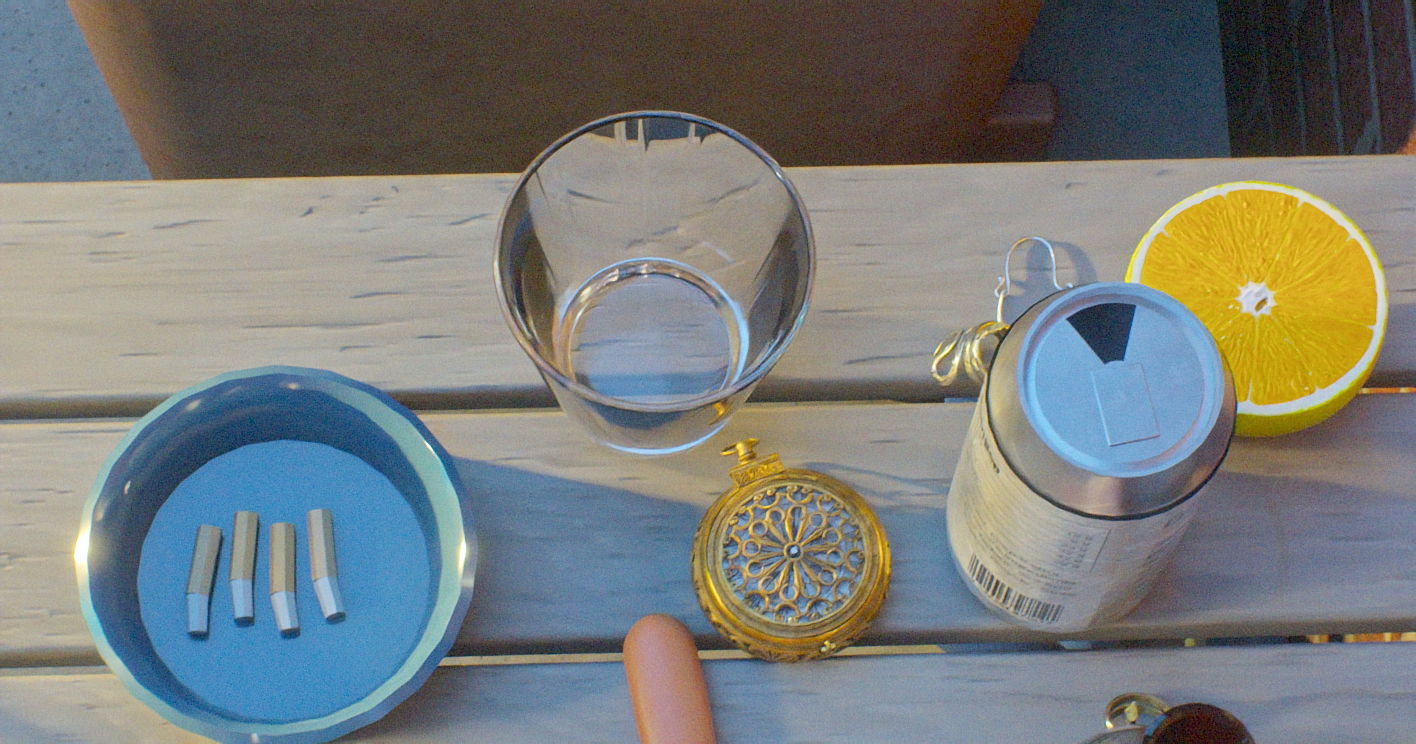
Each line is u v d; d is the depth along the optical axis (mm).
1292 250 1128
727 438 1152
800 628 1109
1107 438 1000
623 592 1135
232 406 1120
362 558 1128
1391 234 1179
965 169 1182
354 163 1678
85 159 1942
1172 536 1052
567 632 1131
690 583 1137
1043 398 1004
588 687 1125
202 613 1115
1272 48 1882
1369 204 1182
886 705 1126
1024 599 1098
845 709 1126
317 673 1116
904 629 1136
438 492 1109
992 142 1749
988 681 1130
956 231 1175
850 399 1173
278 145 1650
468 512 1105
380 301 1163
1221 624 1140
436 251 1168
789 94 1619
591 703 1124
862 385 1161
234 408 1121
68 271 1163
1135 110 1968
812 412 1155
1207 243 1129
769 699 1126
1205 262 1127
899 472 1150
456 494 1105
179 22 1502
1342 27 1716
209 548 1120
